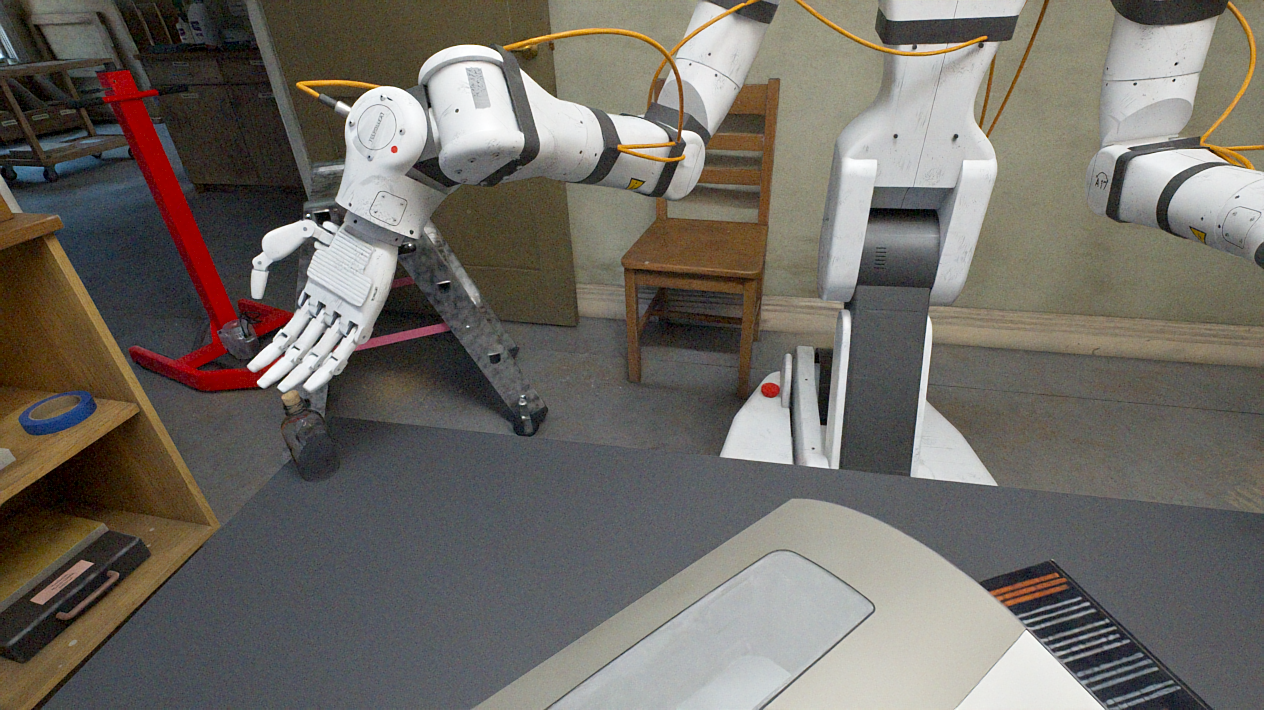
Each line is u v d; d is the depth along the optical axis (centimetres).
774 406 127.4
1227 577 48.6
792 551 27.9
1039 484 156.1
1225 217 58.7
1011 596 45.7
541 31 182.6
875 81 180.6
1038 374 197.7
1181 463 160.4
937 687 21.9
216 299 213.5
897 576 25.6
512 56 54.2
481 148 50.2
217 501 163.1
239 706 43.0
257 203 399.7
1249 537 51.9
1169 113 72.0
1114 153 73.8
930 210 89.8
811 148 194.5
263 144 388.5
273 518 58.4
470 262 233.6
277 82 215.9
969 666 22.6
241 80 370.5
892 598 24.7
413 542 55.2
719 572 28.0
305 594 50.8
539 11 179.8
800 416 114.6
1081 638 42.6
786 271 218.1
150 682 44.8
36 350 120.7
